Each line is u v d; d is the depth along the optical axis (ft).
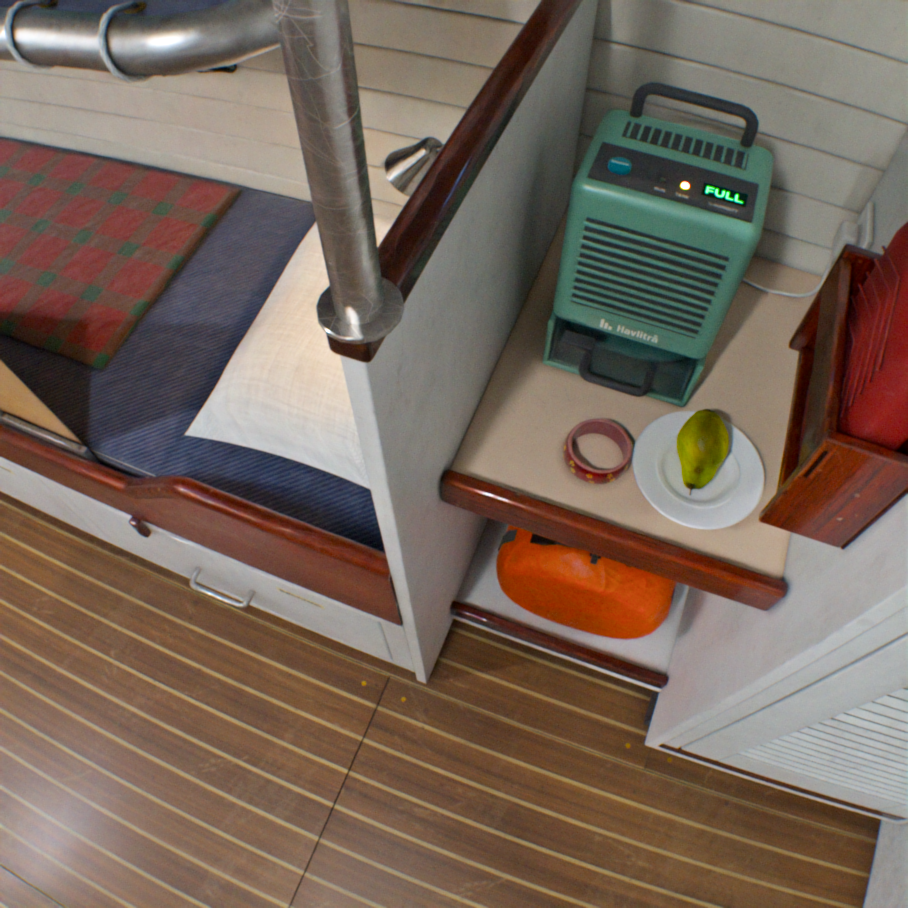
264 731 4.224
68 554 4.811
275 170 4.147
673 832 3.896
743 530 2.662
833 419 1.749
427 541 2.863
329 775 4.095
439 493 2.779
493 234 2.252
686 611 4.168
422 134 3.545
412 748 4.175
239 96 3.744
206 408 3.155
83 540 4.865
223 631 4.542
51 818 3.919
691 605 4.084
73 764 4.093
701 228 2.158
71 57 1.153
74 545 4.846
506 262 2.583
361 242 1.268
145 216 4.104
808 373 2.336
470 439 2.878
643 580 3.558
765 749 3.210
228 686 4.363
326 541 2.753
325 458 3.072
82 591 4.674
